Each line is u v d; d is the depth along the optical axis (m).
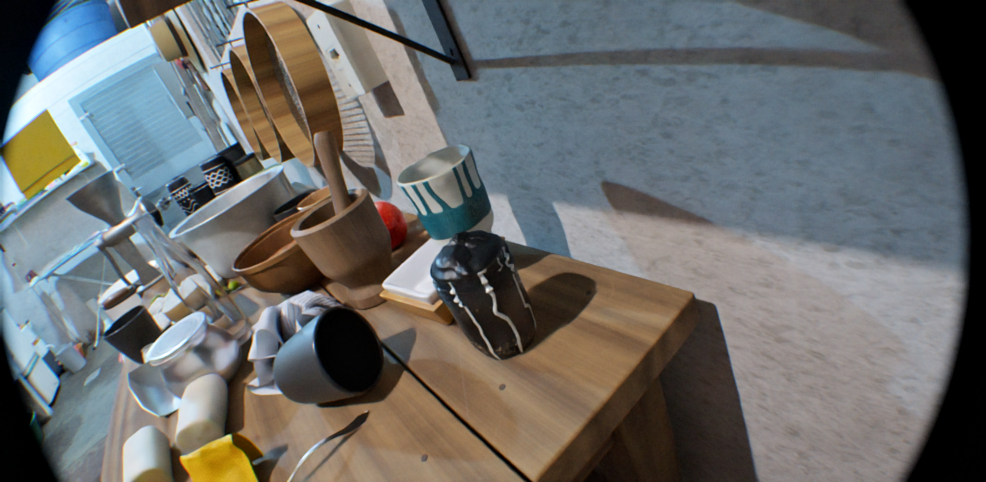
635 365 0.306
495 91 0.414
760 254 0.296
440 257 0.324
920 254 0.206
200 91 2.135
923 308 0.218
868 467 0.317
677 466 0.497
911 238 0.206
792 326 0.309
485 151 0.492
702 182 0.300
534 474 0.266
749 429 0.424
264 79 0.825
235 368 0.510
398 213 0.637
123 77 3.571
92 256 3.807
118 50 3.625
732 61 0.233
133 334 0.640
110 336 0.621
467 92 0.449
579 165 0.387
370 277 0.514
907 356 0.242
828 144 0.218
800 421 0.358
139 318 0.651
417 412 0.351
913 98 0.170
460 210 0.396
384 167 0.785
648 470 0.451
